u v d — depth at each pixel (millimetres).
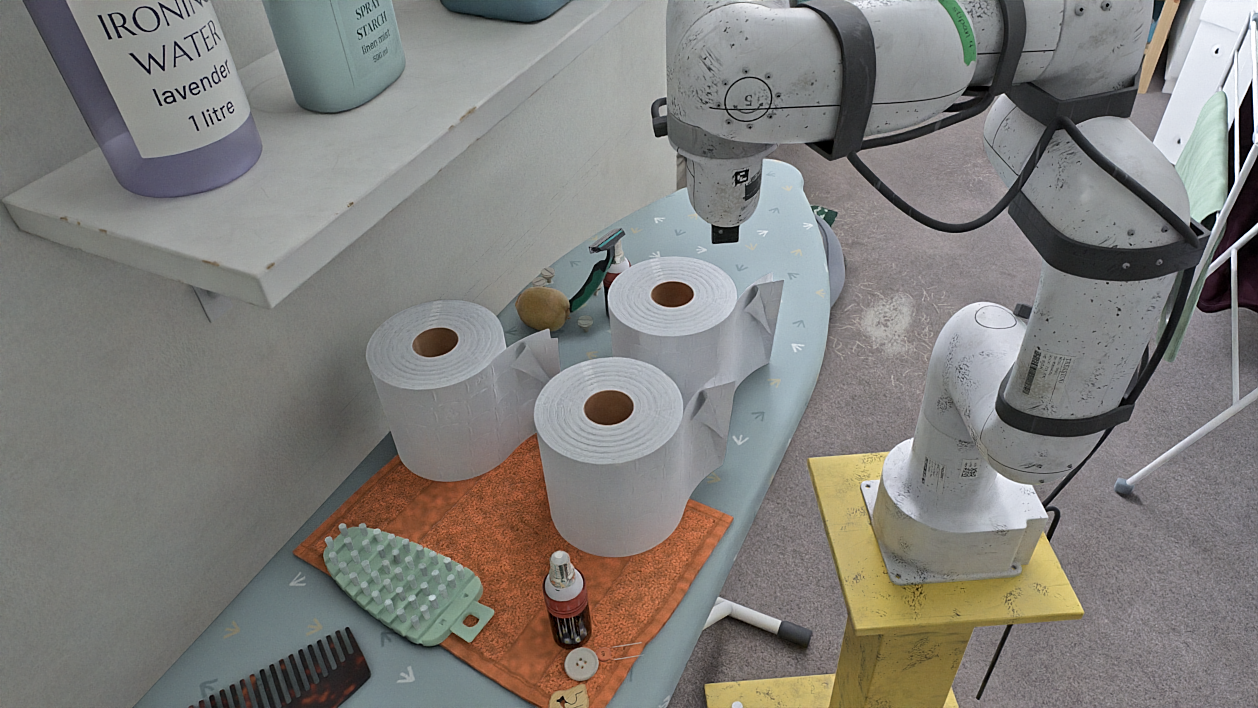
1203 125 1681
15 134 494
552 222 1084
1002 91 539
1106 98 543
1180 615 1598
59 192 497
